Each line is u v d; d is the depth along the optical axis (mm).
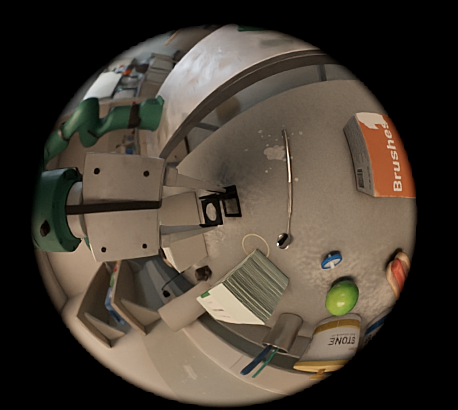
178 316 266
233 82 125
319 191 104
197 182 138
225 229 236
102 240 70
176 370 95
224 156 182
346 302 55
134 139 1039
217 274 326
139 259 979
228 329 288
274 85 528
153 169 91
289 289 166
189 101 194
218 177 206
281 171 130
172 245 238
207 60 99
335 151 74
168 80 216
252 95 716
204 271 335
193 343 230
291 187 124
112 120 180
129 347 126
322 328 90
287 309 178
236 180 182
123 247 90
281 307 189
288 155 112
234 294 123
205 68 119
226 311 157
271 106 99
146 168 86
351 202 77
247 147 149
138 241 101
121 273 483
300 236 136
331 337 51
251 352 171
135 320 253
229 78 112
